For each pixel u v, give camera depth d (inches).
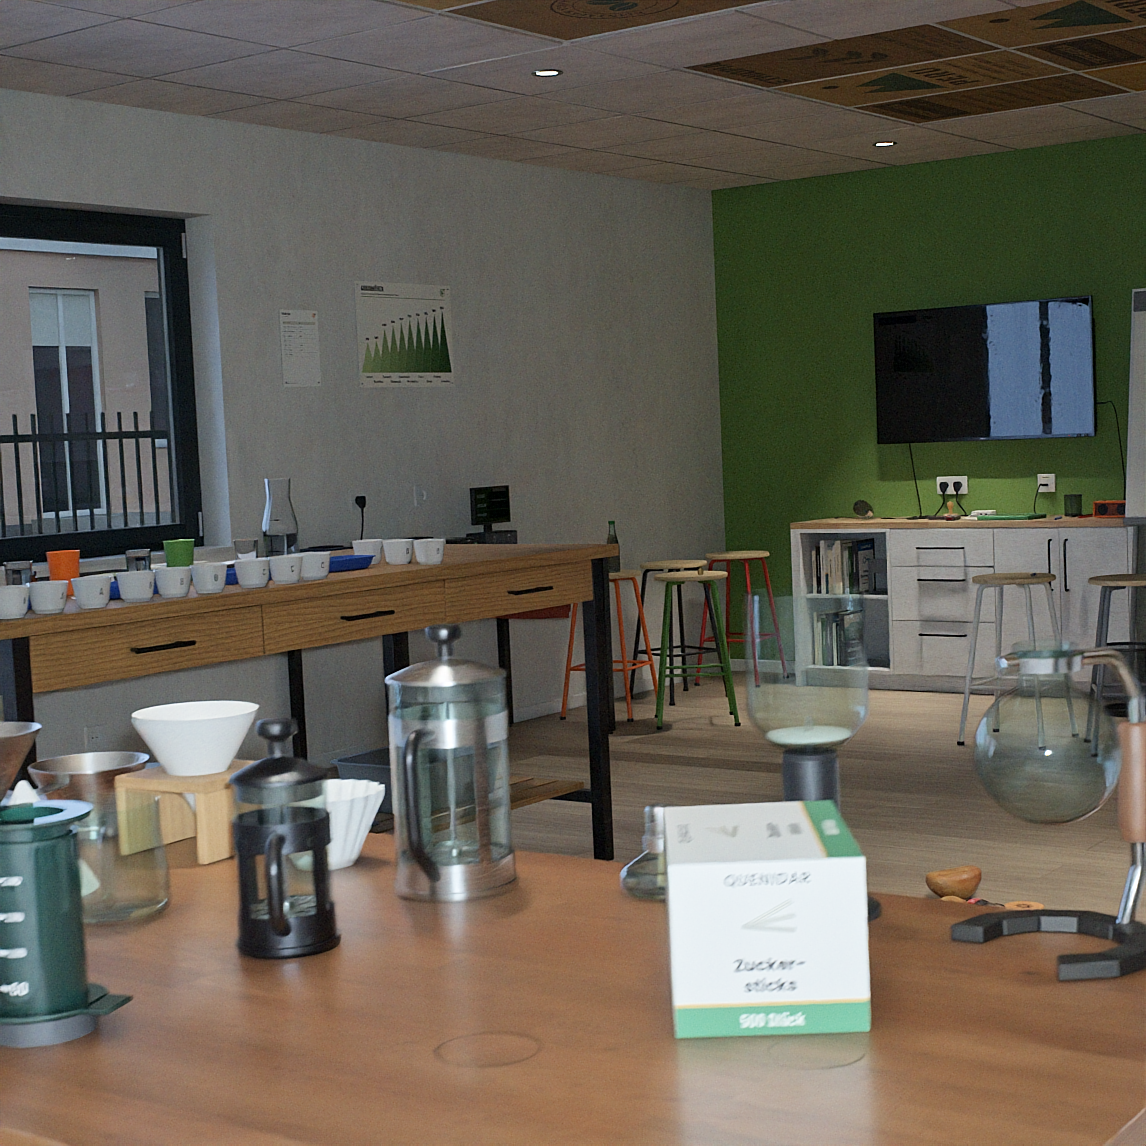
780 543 385.80
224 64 239.10
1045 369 345.86
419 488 314.98
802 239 376.93
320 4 209.01
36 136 252.63
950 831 231.89
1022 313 347.53
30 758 155.44
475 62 245.53
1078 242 343.95
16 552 256.42
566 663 349.11
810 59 255.49
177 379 279.29
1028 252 349.66
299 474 292.89
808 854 46.57
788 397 381.83
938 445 363.50
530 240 339.55
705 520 387.28
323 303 296.92
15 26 212.90
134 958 56.24
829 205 372.79
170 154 271.47
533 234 340.25
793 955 46.28
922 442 361.48
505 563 203.94
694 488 383.85
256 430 285.46
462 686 61.08
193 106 267.18
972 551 342.17
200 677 276.72
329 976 53.40
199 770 70.13
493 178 330.92
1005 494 356.34
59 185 255.72
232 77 247.75
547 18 223.05
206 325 280.64
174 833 72.75
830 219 372.92
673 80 264.07
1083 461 346.90
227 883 65.43
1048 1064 43.51
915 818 240.35
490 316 330.50
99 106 261.10
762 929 46.25
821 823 50.10
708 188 384.58
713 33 233.77
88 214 266.76
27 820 64.68
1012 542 337.52
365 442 304.91
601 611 220.38
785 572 385.69
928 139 330.74
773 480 385.50
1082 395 342.19
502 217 333.02
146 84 249.69
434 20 219.50
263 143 286.25
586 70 253.78
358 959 55.02
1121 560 326.11
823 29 234.45
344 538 301.10
